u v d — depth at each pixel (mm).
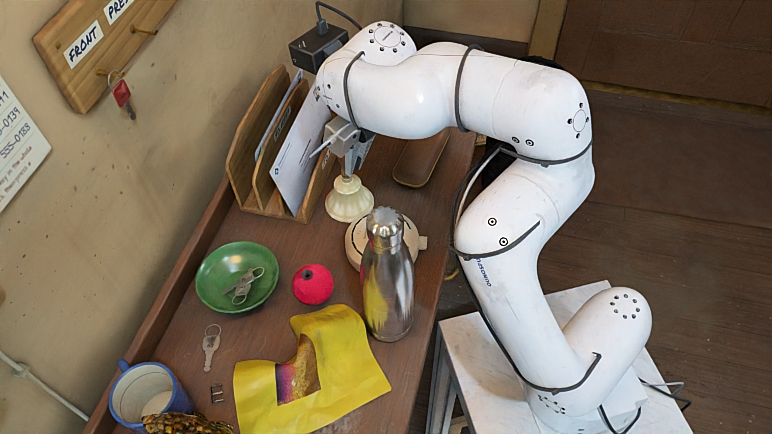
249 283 875
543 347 572
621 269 1798
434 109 581
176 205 902
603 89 2279
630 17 2049
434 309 866
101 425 739
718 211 1912
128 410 741
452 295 1759
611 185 1987
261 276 890
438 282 891
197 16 857
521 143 552
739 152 2061
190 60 861
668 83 2212
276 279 860
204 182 975
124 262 798
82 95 634
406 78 579
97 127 693
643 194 1960
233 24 967
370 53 647
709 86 2177
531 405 860
